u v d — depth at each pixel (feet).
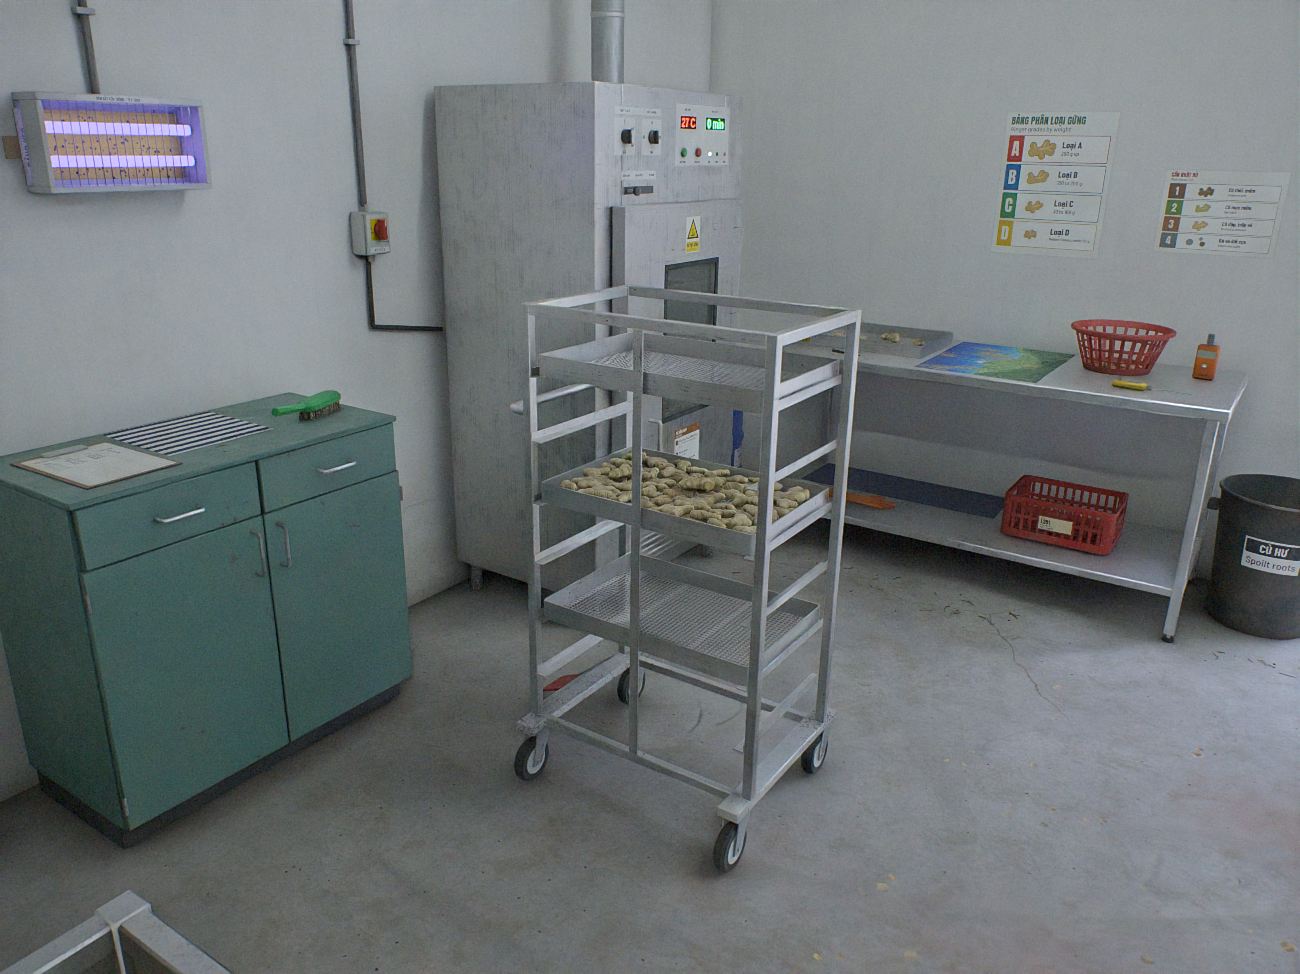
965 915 7.231
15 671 8.003
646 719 9.656
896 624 11.669
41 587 7.287
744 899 7.356
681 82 14.573
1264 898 7.434
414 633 11.286
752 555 7.017
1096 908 7.314
